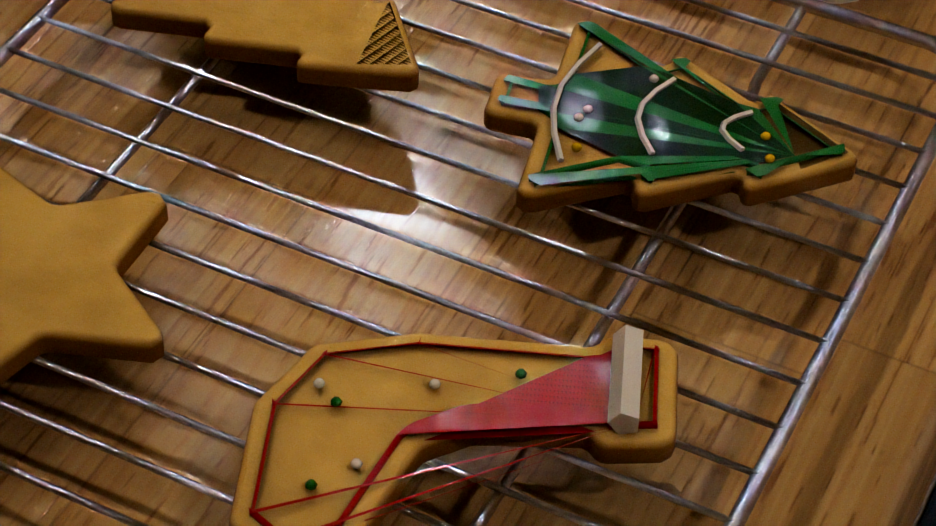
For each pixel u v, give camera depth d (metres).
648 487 0.453
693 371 0.500
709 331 0.509
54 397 0.491
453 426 0.454
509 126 0.528
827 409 0.493
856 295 0.494
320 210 0.511
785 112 0.528
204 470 0.477
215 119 0.558
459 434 0.454
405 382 0.464
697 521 0.470
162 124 0.556
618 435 0.455
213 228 0.530
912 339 0.509
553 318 0.511
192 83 0.544
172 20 0.550
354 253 0.525
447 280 0.519
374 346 0.471
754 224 0.510
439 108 0.563
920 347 0.507
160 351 0.474
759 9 0.595
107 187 0.539
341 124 0.532
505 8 0.593
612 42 0.544
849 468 0.481
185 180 0.542
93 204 0.500
